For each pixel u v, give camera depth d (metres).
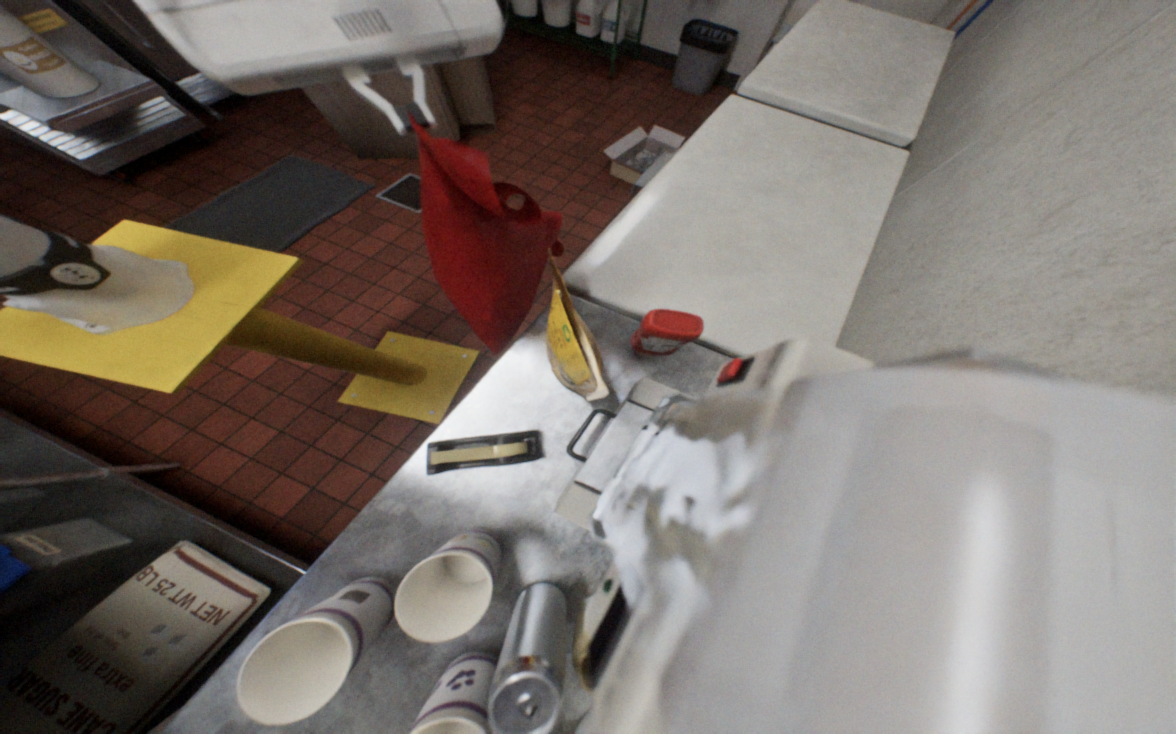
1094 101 0.626
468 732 0.344
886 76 1.109
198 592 0.810
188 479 1.161
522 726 0.257
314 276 1.537
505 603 0.405
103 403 1.239
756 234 0.753
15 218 1.501
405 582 0.328
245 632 0.868
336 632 0.378
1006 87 0.942
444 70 1.607
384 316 1.483
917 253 0.813
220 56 0.181
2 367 1.261
